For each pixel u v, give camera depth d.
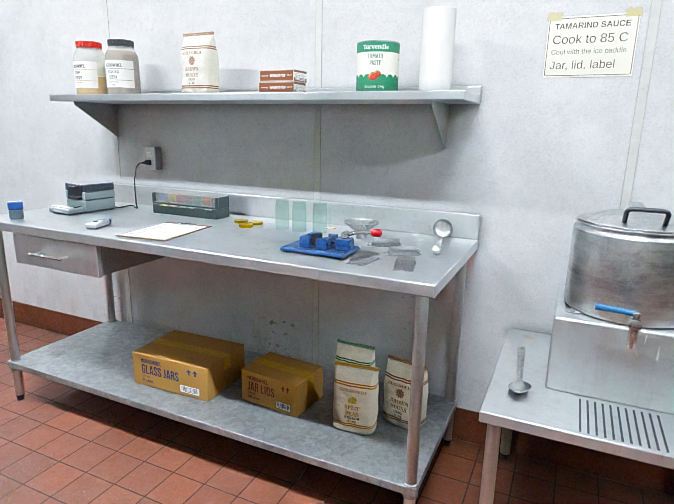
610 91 1.751
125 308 3.002
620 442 1.314
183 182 2.621
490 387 1.582
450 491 1.938
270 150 2.364
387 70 1.842
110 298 2.929
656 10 1.648
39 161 3.049
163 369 2.189
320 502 1.867
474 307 2.112
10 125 3.091
